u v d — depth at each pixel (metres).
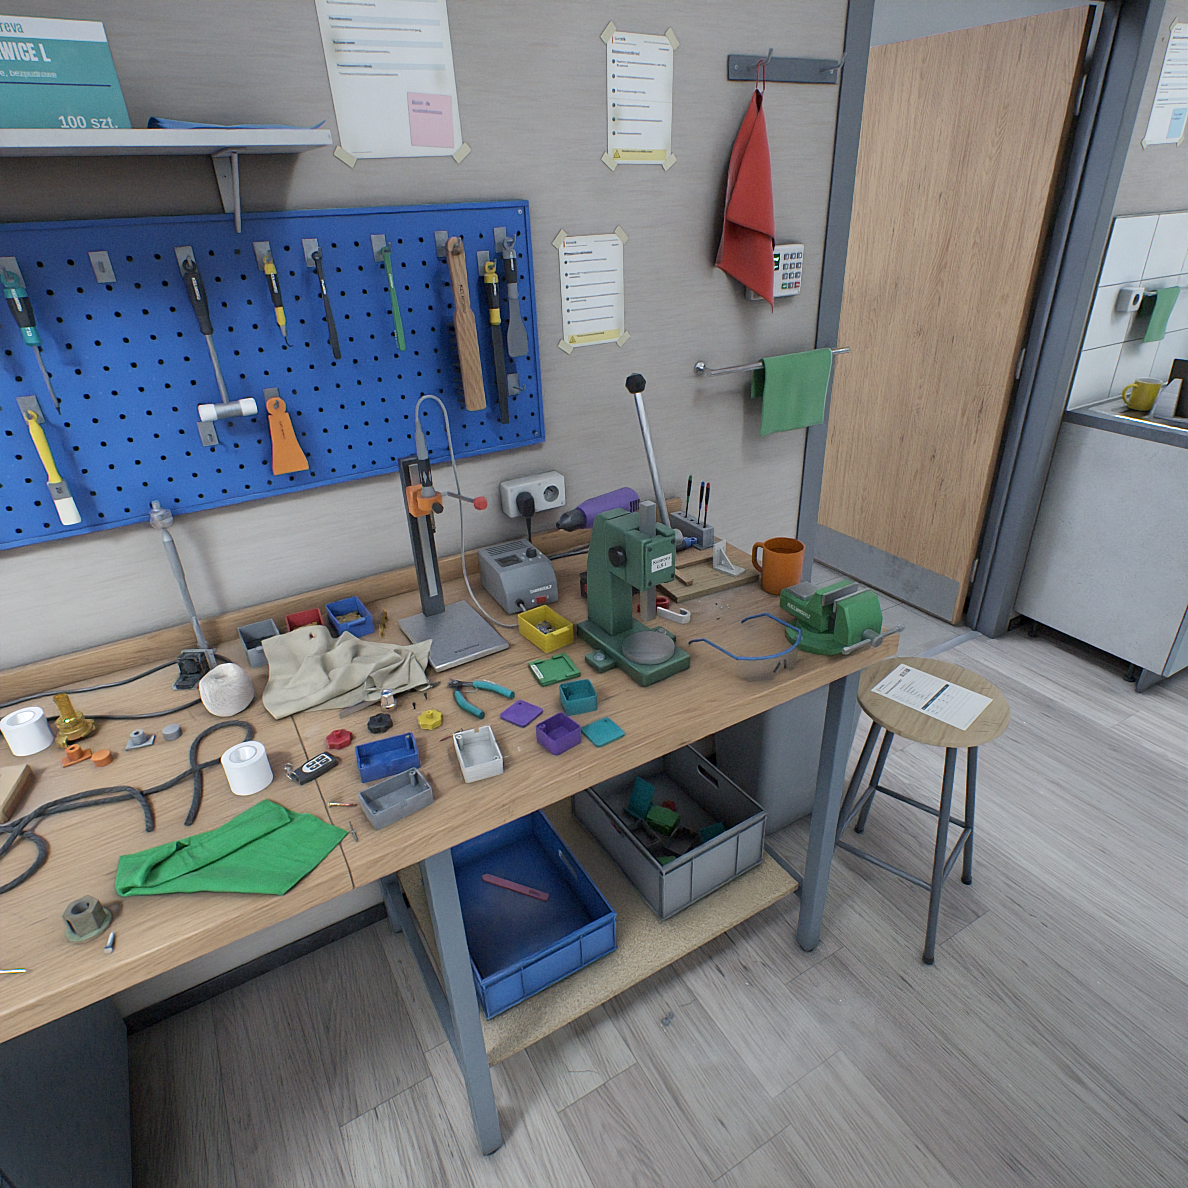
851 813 1.932
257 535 1.410
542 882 1.767
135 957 0.840
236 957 1.761
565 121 1.400
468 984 1.222
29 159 1.053
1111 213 2.325
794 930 1.872
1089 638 2.770
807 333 1.900
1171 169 2.404
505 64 1.311
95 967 0.830
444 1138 1.486
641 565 1.184
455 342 1.396
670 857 1.775
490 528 1.657
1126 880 1.970
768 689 1.243
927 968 1.770
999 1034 1.629
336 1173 1.439
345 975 1.804
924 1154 1.434
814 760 2.083
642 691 1.250
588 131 1.428
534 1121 1.508
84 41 0.935
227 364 1.261
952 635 3.044
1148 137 2.280
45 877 0.944
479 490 1.607
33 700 1.285
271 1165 1.454
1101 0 2.113
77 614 1.308
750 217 1.617
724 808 1.865
